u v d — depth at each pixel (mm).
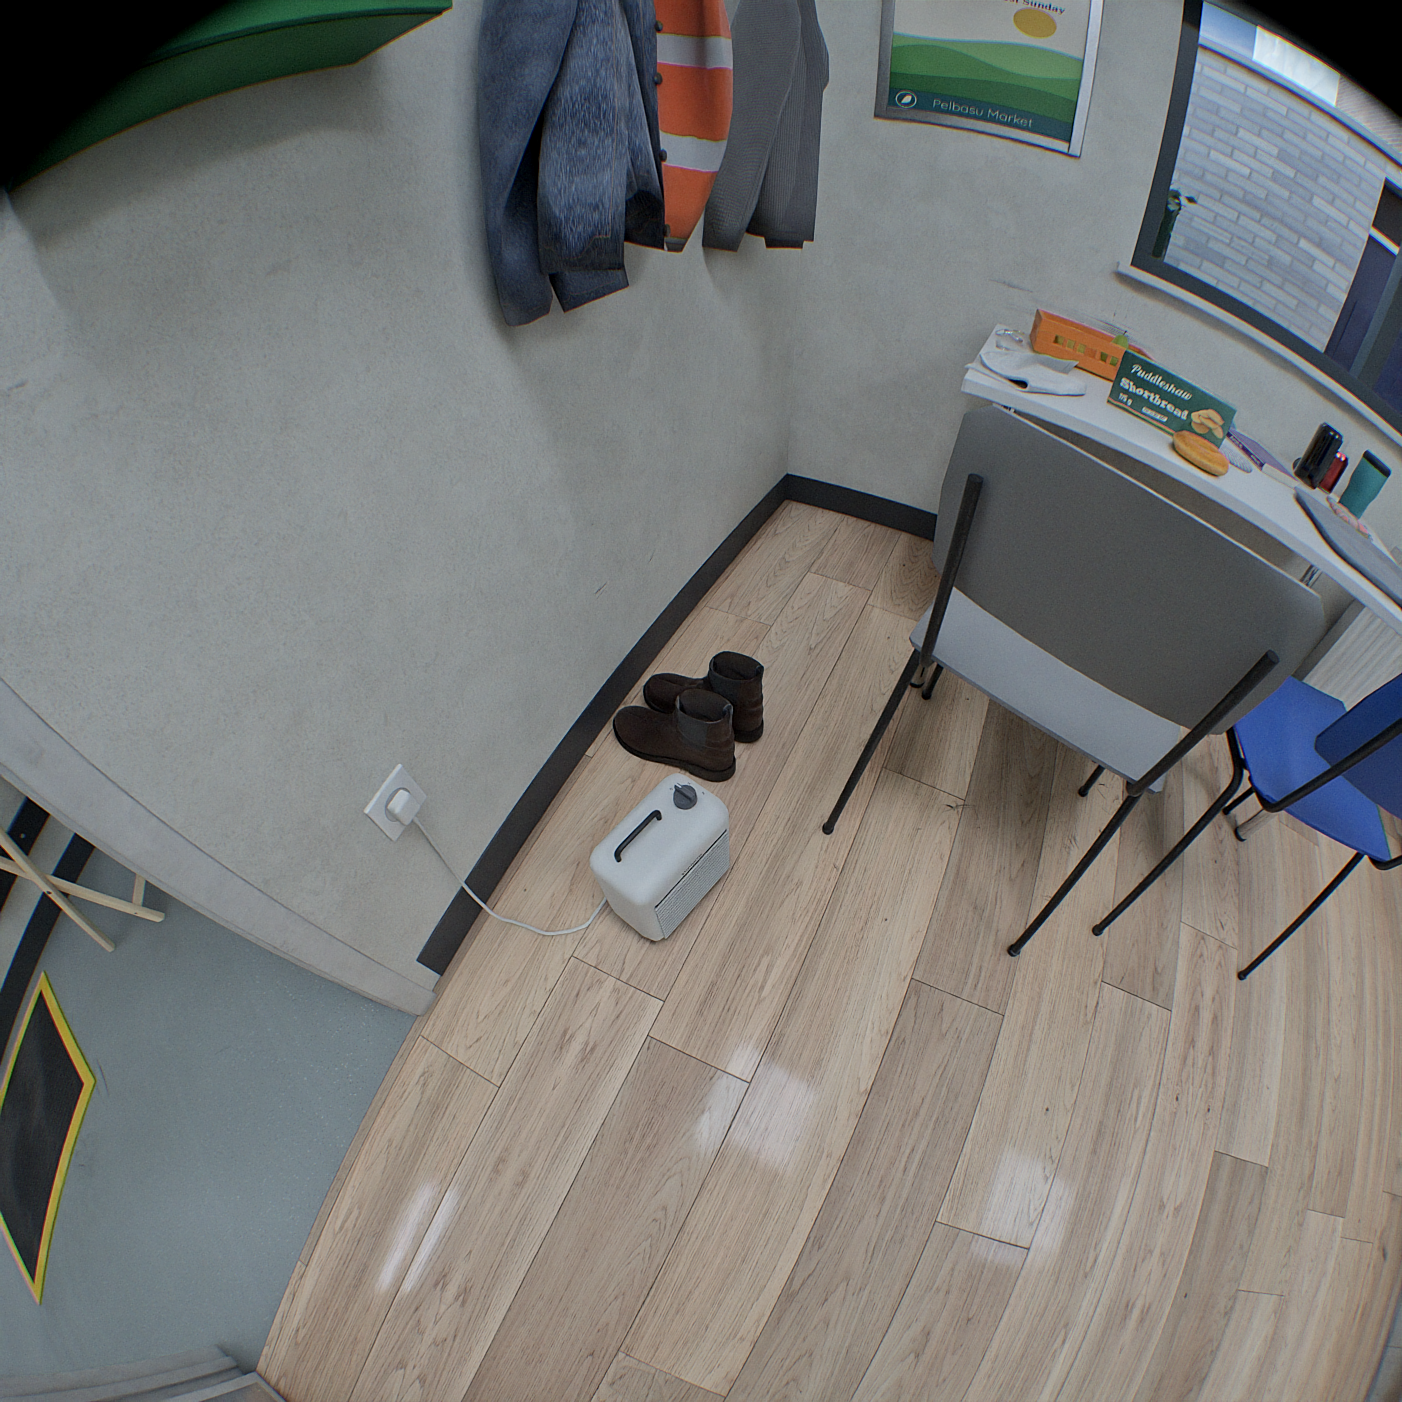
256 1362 585
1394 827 1136
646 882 818
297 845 573
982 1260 752
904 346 1079
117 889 1036
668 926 946
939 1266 753
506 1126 858
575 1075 901
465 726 804
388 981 809
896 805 1134
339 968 693
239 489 326
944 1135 853
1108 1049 904
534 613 842
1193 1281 679
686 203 441
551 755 1068
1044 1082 884
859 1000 960
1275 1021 898
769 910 1034
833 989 969
